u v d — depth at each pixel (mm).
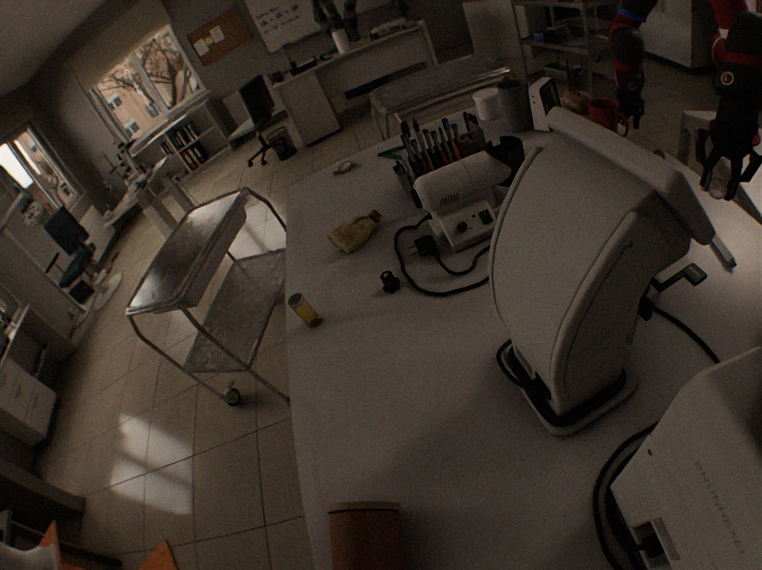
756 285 520
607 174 269
